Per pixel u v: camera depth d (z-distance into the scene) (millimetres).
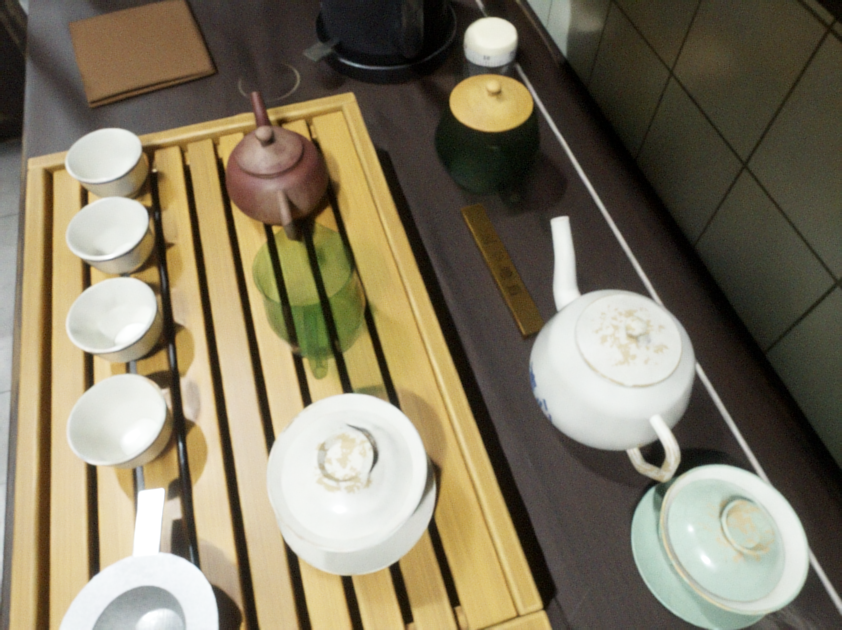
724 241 479
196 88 738
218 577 393
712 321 504
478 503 417
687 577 394
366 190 564
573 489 487
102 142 550
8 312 1632
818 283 399
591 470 495
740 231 458
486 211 636
